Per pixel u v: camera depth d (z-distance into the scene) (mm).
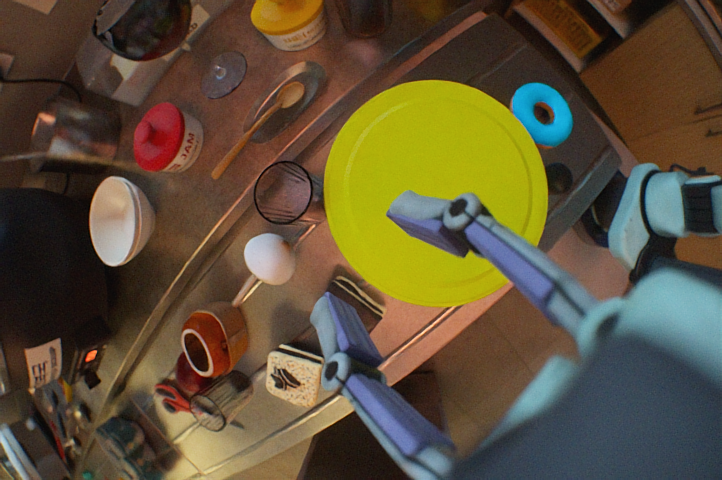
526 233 265
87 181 364
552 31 873
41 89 243
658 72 473
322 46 297
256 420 436
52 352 228
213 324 345
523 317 1188
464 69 330
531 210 262
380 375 80
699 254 723
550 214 340
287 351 378
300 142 330
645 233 286
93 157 304
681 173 212
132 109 336
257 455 450
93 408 454
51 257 238
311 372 362
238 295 386
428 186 270
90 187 364
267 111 300
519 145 255
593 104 1006
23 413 629
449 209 75
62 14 164
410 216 93
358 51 294
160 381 456
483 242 60
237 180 330
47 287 225
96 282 330
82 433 502
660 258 260
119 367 406
